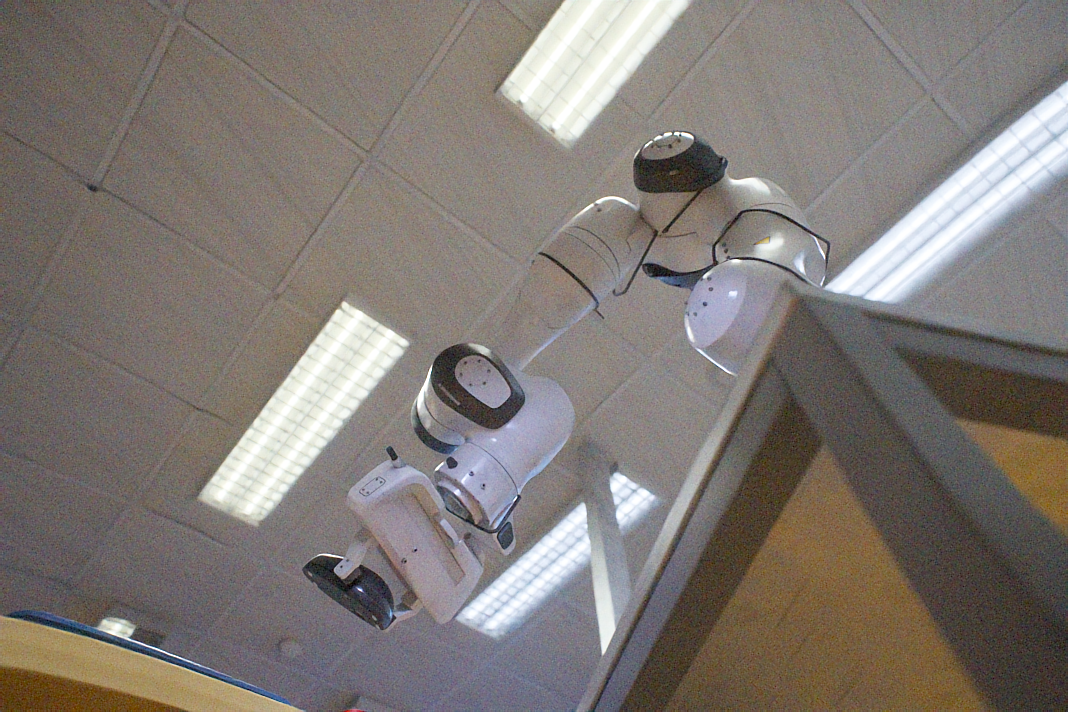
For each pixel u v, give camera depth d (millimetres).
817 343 253
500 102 2153
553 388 825
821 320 258
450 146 2220
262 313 2514
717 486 313
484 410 773
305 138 2193
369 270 2440
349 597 695
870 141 2260
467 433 806
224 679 515
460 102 2149
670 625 340
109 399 2694
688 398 2789
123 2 1988
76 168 2224
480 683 3760
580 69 2098
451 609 778
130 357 2596
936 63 2143
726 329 637
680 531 343
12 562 3129
